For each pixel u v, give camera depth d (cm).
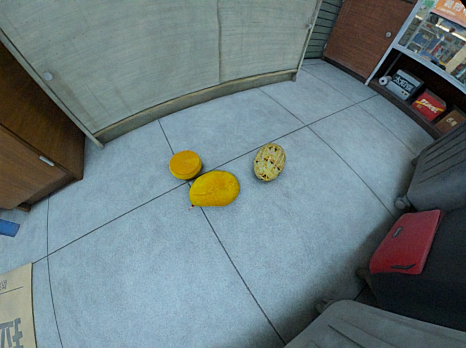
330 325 18.6
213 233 39.3
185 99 62.5
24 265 28.5
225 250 37.1
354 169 50.7
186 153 45.2
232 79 64.5
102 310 27.1
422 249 18.2
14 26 13.0
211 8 34.6
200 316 28.8
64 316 24.4
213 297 31.2
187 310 29.4
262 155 41.2
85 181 46.4
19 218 36.7
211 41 44.3
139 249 36.2
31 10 13.3
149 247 36.7
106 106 42.9
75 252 33.8
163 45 38.0
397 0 44.2
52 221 37.8
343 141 58.2
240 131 58.7
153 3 27.0
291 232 39.4
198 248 37.2
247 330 27.3
